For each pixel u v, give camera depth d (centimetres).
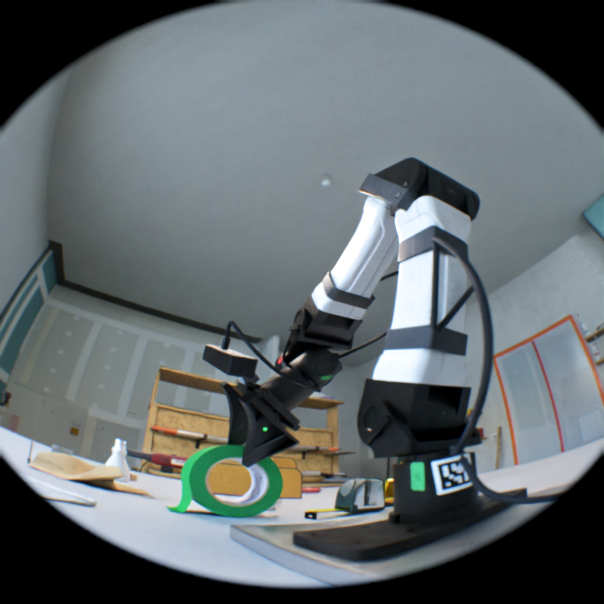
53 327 282.0
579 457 33.1
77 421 234.2
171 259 281.8
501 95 132.9
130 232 250.6
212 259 282.2
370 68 133.4
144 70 126.2
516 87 123.5
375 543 9.6
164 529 15.4
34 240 219.1
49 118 132.5
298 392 37.9
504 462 204.9
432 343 21.0
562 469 28.2
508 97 132.7
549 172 178.7
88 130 158.9
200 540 14.1
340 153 190.7
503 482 37.9
